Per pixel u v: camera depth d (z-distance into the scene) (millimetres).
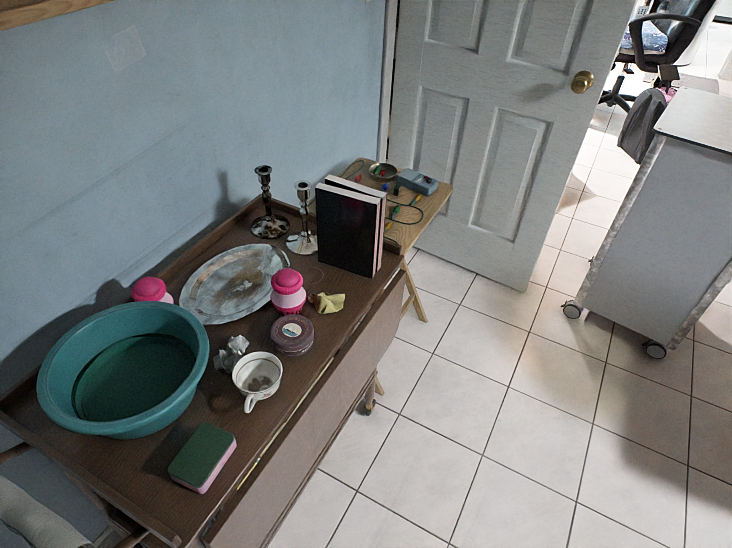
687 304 1725
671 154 1494
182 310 888
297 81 1355
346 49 1526
